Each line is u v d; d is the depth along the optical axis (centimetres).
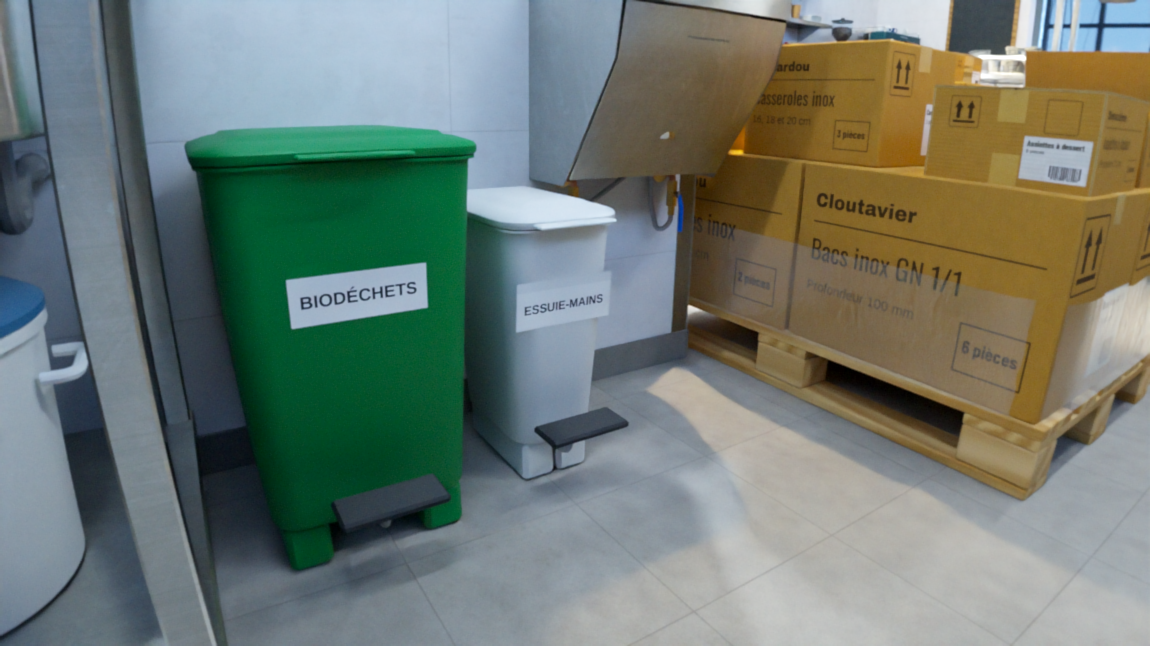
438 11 116.0
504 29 123.8
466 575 91.1
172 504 49.3
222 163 68.4
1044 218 99.4
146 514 48.3
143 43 92.2
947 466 119.8
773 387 155.6
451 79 120.8
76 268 41.8
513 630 81.2
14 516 56.4
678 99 119.0
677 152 131.4
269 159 70.6
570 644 79.1
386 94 115.0
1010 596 85.0
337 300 80.8
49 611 59.9
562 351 109.3
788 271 148.5
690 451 126.2
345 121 112.3
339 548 95.7
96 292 42.9
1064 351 104.2
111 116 92.4
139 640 57.8
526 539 99.4
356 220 79.2
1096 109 92.8
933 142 116.5
